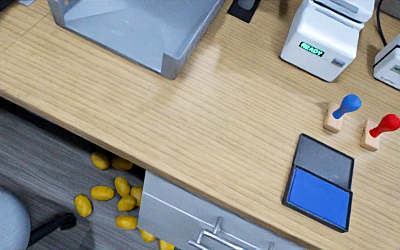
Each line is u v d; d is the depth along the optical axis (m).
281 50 0.627
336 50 0.536
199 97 0.518
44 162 1.140
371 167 0.528
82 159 1.180
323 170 0.498
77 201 1.051
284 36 0.652
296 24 0.578
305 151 0.509
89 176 1.154
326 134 0.542
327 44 0.535
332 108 0.554
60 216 0.977
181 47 0.560
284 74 0.593
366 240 0.456
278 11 0.692
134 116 0.471
